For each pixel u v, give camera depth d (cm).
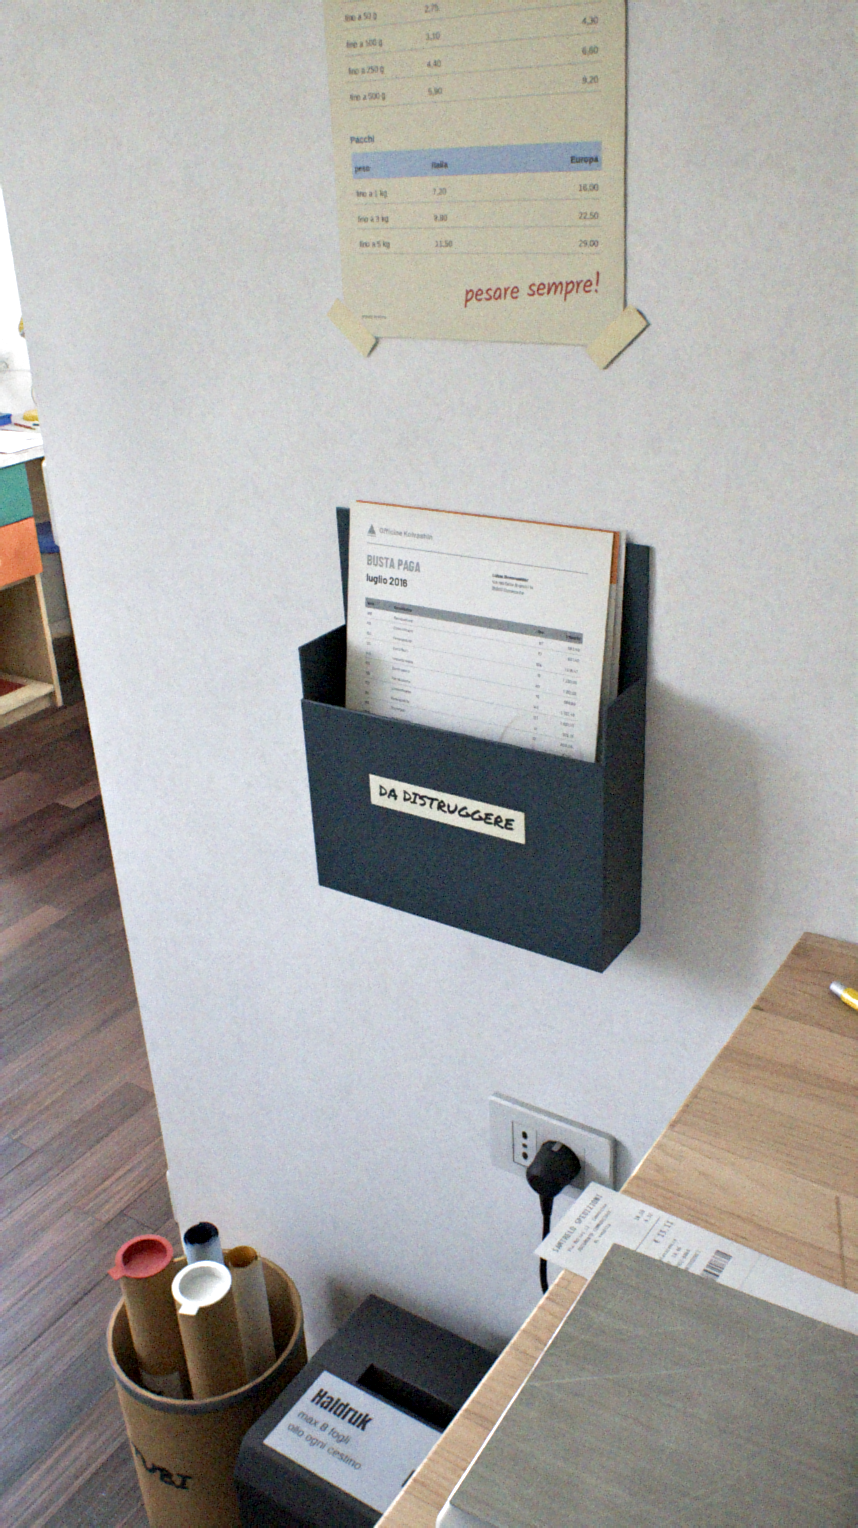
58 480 112.4
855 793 82.4
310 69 83.8
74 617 118.2
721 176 72.3
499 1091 111.1
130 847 126.8
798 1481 47.5
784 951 89.8
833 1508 46.4
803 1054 76.1
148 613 112.5
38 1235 187.5
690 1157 69.0
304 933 117.3
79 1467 152.9
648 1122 103.0
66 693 378.9
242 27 85.4
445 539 91.4
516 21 75.1
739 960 92.2
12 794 320.0
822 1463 48.1
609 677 87.3
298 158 86.9
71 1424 158.4
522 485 87.2
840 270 70.8
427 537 92.1
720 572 81.7
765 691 83.1
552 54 74.7
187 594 108.9
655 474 81.6
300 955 118.8
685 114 72.1
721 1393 51.2
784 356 74.3
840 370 72.9
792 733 83.2
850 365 72.5
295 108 85.6
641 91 72.9
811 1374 51.7
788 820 85.8
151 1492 128.4
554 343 81.8
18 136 99.9
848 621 78.3
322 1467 106.9
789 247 71.8
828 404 74.0
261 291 92.8
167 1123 142.6
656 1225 64.7
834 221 70.0
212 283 95.0
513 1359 57.9
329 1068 122.8
